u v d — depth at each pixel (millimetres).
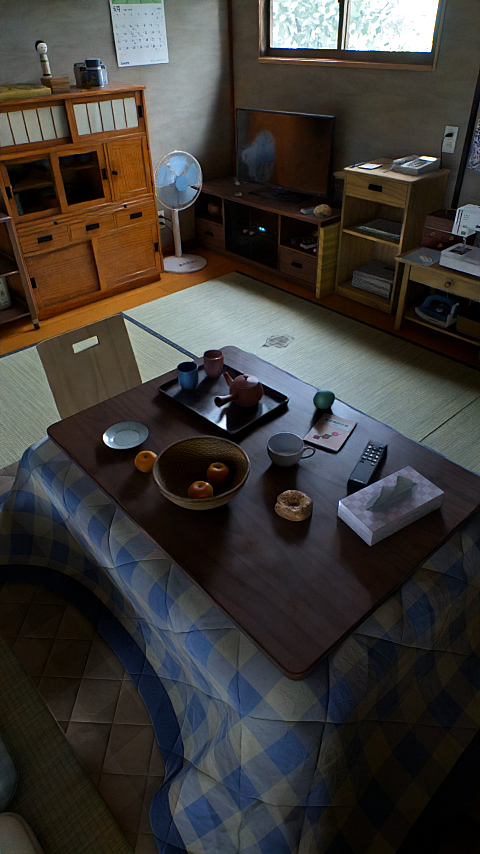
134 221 3235
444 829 1090
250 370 1847
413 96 2831
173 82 3436
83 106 2759
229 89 3724
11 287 3218
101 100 2802
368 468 1405
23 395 2527
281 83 3414
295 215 3162
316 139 3123
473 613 1352
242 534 1267
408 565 1184
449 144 2789
